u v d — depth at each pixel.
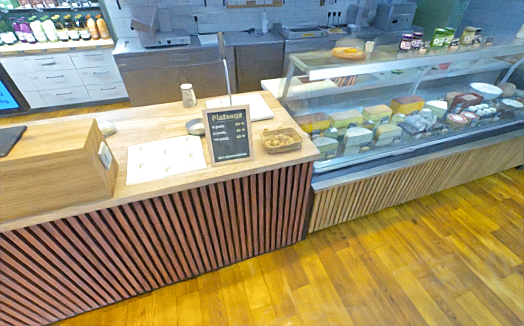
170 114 1.470
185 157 1.152
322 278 1.643
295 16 3.319
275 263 1.716
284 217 1.496
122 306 1.488
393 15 3.213
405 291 1.591
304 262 1.726
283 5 3.183
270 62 2.976
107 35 3.072
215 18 2.996
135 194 0.982
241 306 1.502
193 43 2.698
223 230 1.396
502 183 2.383
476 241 1.885
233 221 1.345
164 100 2.818
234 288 1.582
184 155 1.163
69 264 1.119
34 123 1.363
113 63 3.106
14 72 2.826
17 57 2.755
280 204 1.398
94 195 0.936
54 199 0.889
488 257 1.785
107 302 1.471
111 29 2.729
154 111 1.494
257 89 3.139
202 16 2.913
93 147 0.886
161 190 1.013
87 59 2.988
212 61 2.735
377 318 1.468
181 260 1.402
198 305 1.501
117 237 1.146
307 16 3.374
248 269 1.679
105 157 0.946
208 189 1.157
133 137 1.281
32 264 1.045
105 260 1.185
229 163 1.128
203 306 1.497
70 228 1.008
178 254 1.357
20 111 0.772
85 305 1.351
